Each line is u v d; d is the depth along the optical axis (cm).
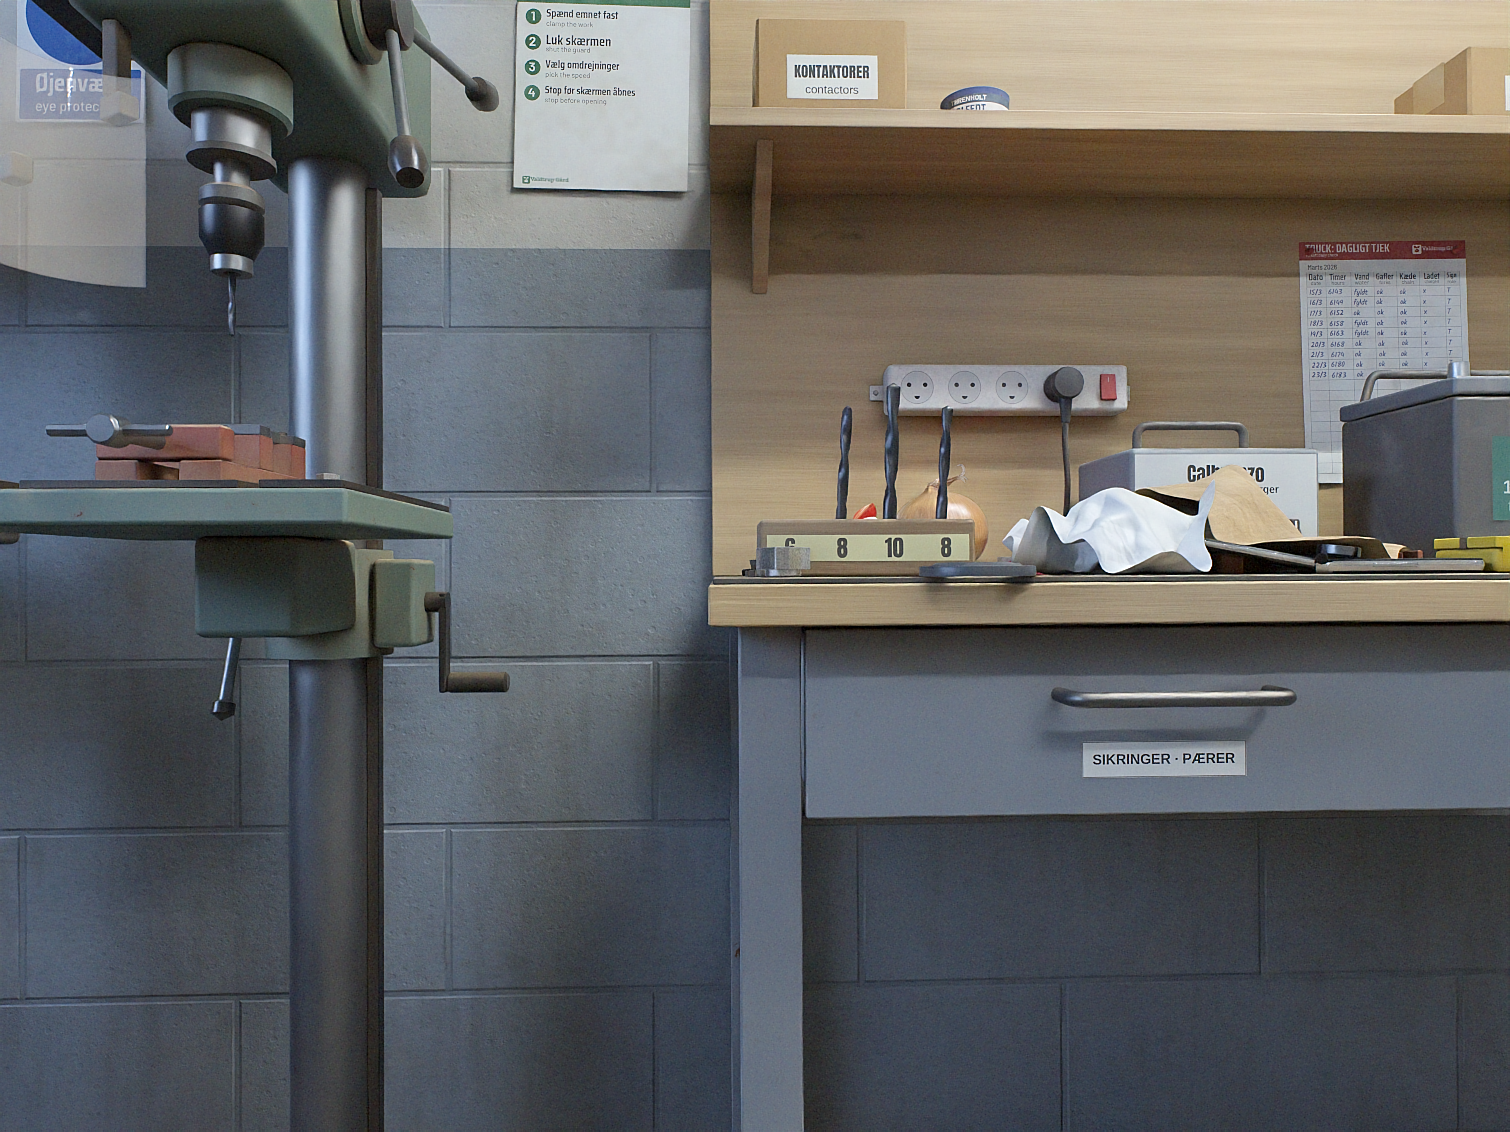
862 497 118.8
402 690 118.6
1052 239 119.9
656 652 119.8
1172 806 64.9
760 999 63.8
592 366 119.8
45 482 67.8
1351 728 65.3
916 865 120.7
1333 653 65.3
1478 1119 122.9
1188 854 121.9
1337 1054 122.3
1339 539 70.1
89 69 117.6
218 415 118.1
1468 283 121.7
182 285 118.1
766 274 116.5
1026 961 121.0
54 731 117.1
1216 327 120.6
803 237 118.8
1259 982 122.0
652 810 119.6
